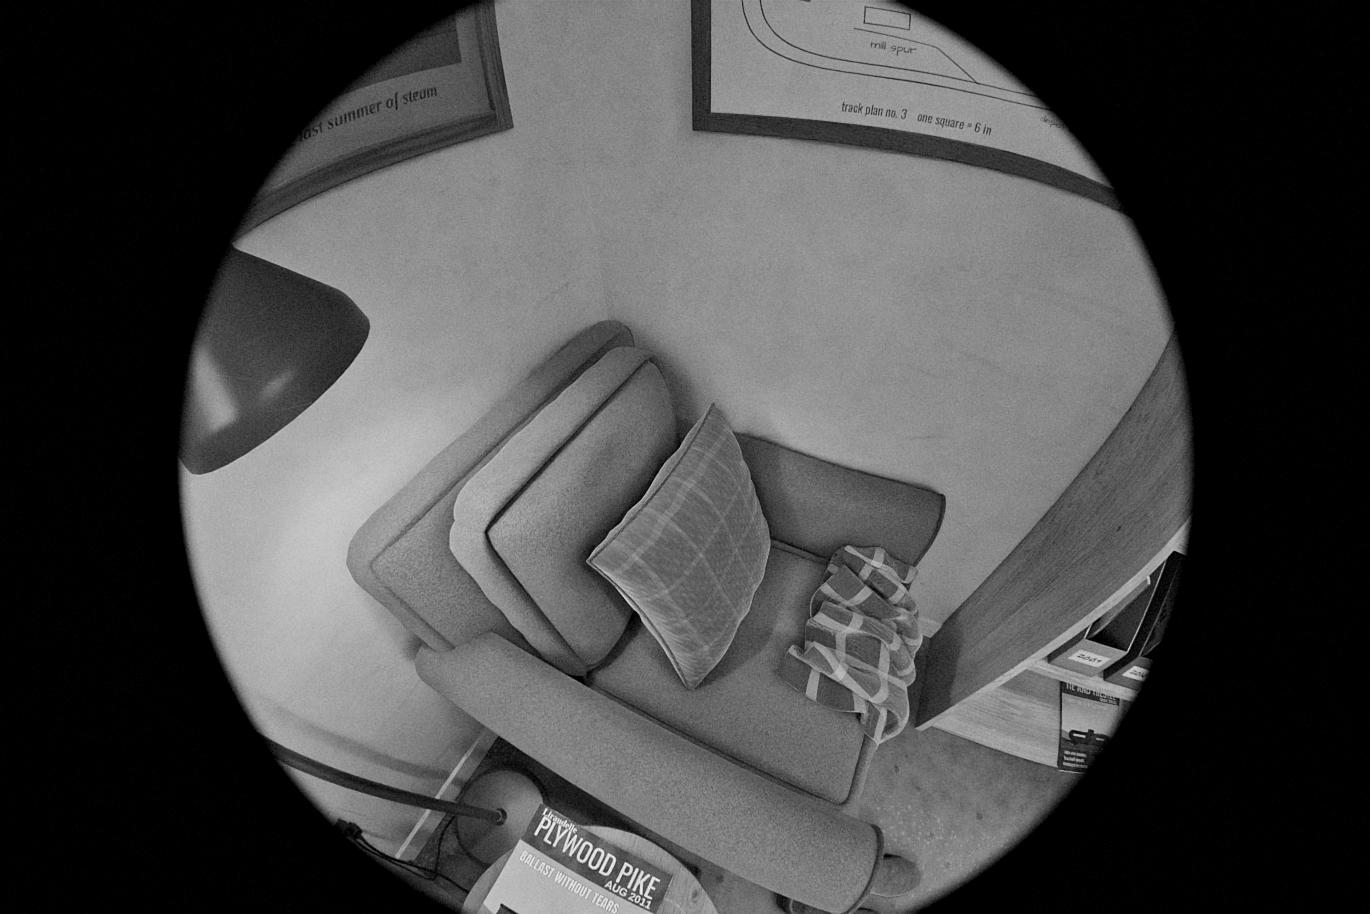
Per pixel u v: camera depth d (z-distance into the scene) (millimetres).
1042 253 552
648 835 947
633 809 537
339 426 525
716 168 682
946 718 1030
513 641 767
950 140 504
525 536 542
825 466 923
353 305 265
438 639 631
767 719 736
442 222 563
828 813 516
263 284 211
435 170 524
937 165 546
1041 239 541
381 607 666
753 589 809
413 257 543
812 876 458
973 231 579
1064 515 742
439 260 580
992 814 920
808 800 540
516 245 696
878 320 735
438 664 652
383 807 763
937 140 511
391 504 549
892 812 957
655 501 673
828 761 695
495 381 755
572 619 666
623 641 845
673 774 546
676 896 493
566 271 828
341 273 466
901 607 888
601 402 659
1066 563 683
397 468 626
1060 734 964
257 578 468
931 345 721
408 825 849
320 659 578
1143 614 604
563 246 797
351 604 611
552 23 576
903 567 888
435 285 589
